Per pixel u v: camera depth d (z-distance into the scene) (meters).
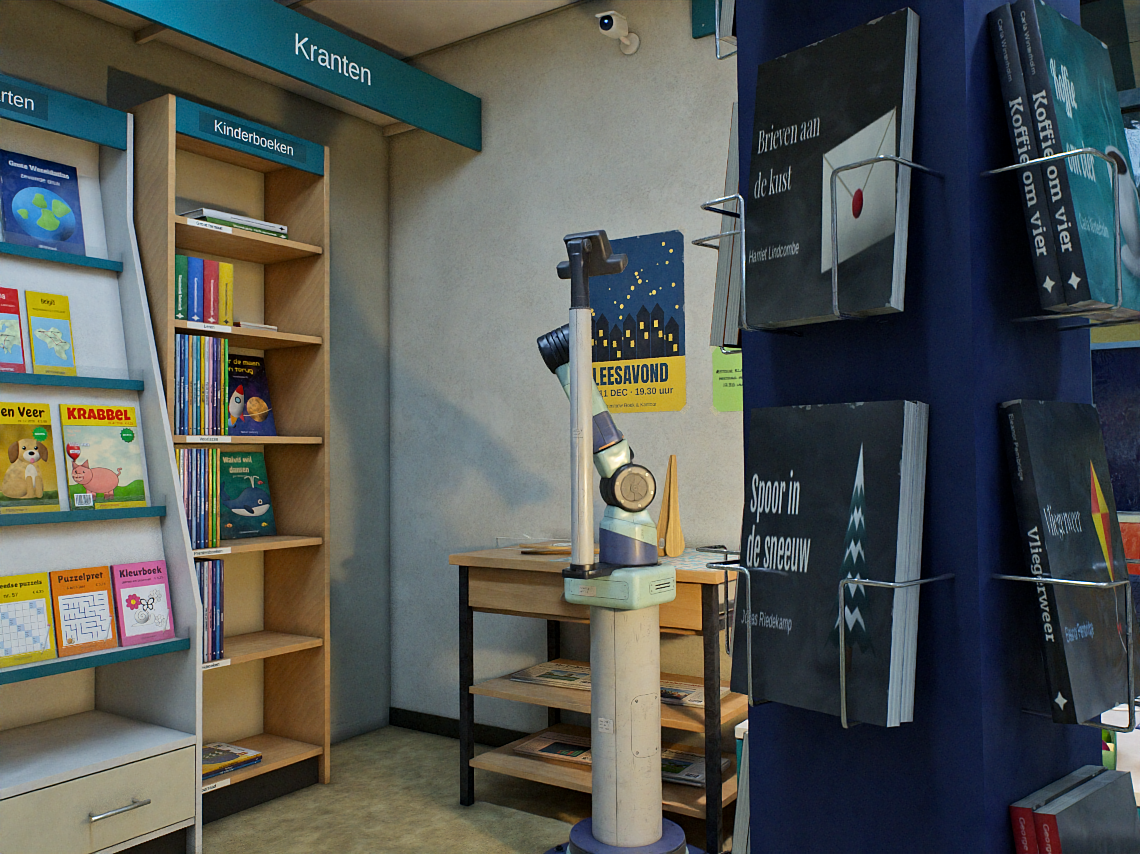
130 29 2.984
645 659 2.288
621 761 2.268
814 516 0.577
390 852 2.585
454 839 2.669
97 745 2.460
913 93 0.562
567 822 2.785
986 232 0.557
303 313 3.246
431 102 3.401
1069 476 0.573
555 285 3.426
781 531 0.593
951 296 0.551
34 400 2.489
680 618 2.531
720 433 3.049
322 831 2.735
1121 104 2.556
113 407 2.652
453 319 3.693
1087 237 0.533
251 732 3.267
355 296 3.738
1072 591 0.548
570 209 3.397
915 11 0.571
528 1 3.377
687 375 3.120
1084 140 0.558
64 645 2.360
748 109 0.665
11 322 2.518
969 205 0.545
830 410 0.580
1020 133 0.550
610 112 3.312
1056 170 0.535
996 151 0.569
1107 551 0.589
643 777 2.273
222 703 3.177
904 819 0.568
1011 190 0.580
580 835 2.332
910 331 0.570
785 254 0.600
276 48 2.843
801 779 0.623
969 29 0.552
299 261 3.264
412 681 3.767
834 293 0.541
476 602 2.923
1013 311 0.576
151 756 2.449
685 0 3.158
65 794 2.255
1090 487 0.590
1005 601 0.556
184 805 2.510
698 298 3.104
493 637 3.545
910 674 0.538
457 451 3.666
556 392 3.412
